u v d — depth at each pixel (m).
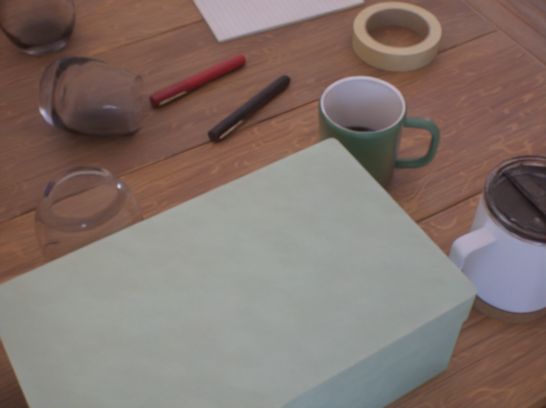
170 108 0.836
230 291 0.538
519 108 0.834
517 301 0.627
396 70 0.876
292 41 0.915
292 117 0.826
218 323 0.520
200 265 0.553
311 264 0.553
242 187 0.603
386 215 0.583
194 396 0.485
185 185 0.761
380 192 0.599
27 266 0.695
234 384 0.490
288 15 0.942
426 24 0.901
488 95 0.848
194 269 0.551
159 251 0.562
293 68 0.881
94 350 0.507
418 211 0.737
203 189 0.757
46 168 0.777
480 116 0.826
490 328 0.650
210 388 0.488
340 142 0.690
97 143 0.801
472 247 0.586
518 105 0.837
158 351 0.506
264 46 0.909
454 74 0.873
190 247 0.564
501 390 0.612
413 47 0.867
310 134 0.808
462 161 0.781
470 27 0.932
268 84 0.862
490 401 0.605
